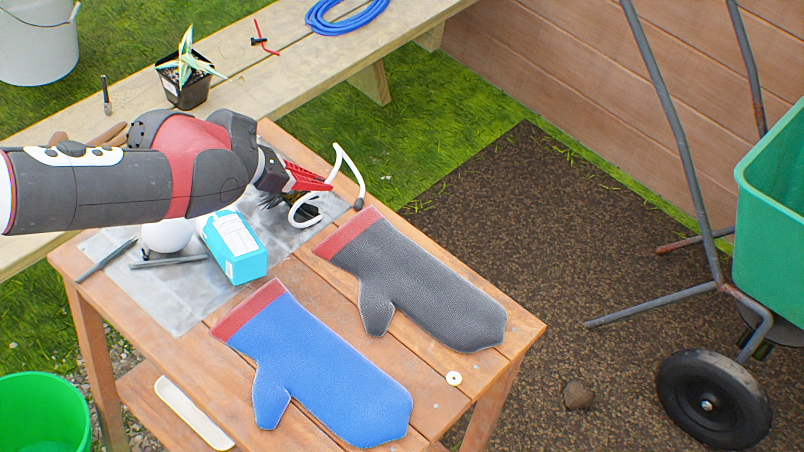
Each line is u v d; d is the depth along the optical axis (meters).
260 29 2.157
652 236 2.428
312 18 2.156
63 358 2.055
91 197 0.982
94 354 1.588
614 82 2.441
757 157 1.719
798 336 1.947
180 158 1.068
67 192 0.963
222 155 1.113
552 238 2.397
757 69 2.125
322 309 1.383
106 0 2.898
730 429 1.946
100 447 1.925
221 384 1.287
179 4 2.913
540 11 2.501
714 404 1.942
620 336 2.211
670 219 2.473
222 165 1.104
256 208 1.502
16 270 1.690
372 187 2.465
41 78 2.601
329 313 1.379
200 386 1.282
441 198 2.459
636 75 2.382
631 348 2.191
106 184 0.992
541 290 2.283
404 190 2.467
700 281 2.341
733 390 1.871
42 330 2.098
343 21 2.177
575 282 2.308
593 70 2.472
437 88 2.747
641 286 2.316
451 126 2.644
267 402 1.254
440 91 2.739
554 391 2.098
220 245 1.368
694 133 2.339
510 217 2.433
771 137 1.746
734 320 2.269
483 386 1.318
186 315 1.357
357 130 2.603
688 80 2.273
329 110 2.647
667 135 2.403
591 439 2.025
